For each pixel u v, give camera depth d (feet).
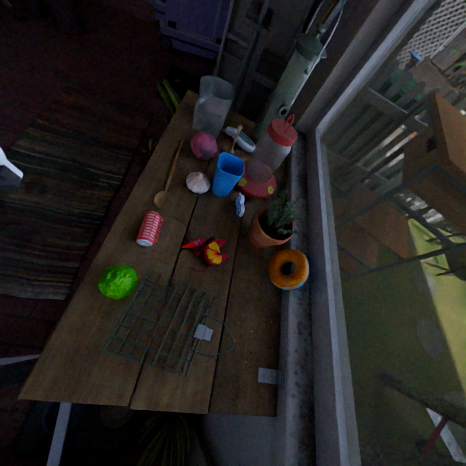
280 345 1.365
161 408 1.005
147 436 2.790
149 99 5.600
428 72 1.274
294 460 1.036
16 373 1.392
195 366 1.133
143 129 5.028
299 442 1.078
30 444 2.386
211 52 7.251
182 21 6.366
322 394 1.151
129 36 6.477
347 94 1.954
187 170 1.707
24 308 2.876
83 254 3.394
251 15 2.879
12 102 4.104
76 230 3.520
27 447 2.369
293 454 1.046
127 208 1.375
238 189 1.831
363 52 1.791
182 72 6.680
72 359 0.962
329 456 1.005
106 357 1.011
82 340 1.004
